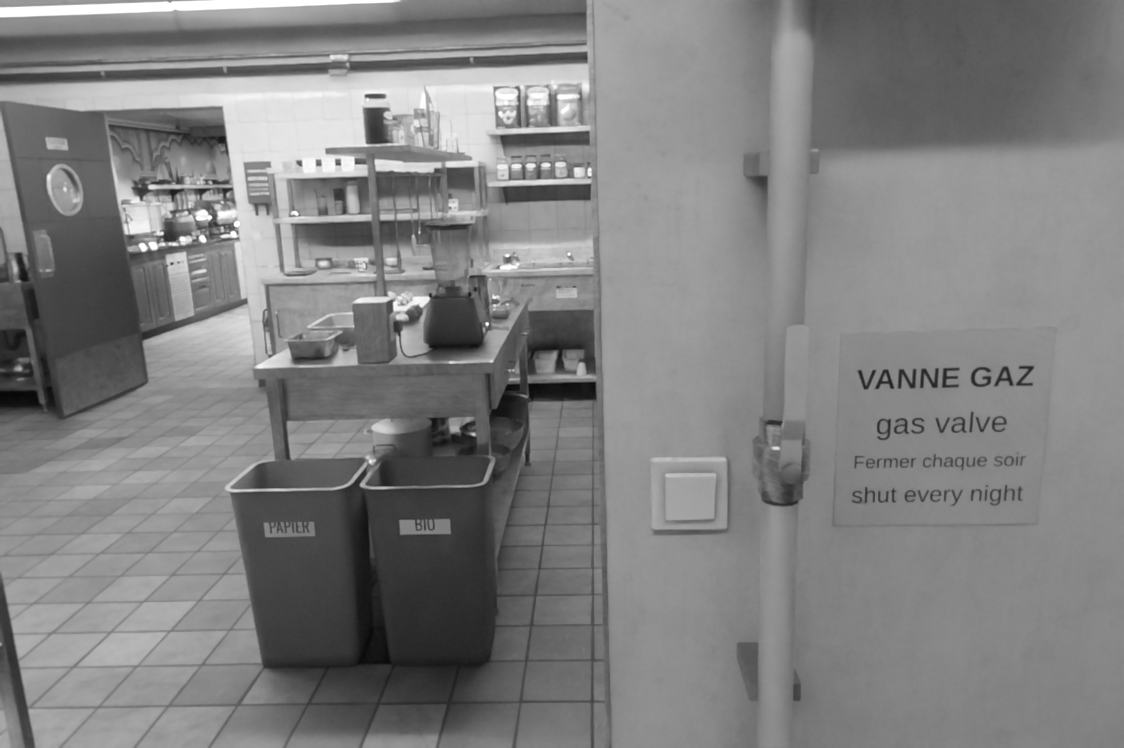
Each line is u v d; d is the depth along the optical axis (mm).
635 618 869
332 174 5476
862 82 738
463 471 2644
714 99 747
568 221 5898
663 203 770
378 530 2433
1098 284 770
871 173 756
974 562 838
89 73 5699
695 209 770
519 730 2237
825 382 802
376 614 2871
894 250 771
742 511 836
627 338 801
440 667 2544
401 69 5711
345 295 5405
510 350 3221
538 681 2452
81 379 5700
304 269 5862
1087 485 815
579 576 3089
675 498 823
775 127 672
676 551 850
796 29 648
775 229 689
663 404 814
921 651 863
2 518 3878
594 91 748
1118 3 716
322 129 5824
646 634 873
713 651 874
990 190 755
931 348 789
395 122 2869
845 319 787
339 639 2535
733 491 832
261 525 2443
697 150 758
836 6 725
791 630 771
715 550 847
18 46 5786
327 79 5747
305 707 2377
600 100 751
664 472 823
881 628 859
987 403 799
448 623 2505
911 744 889
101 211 5953
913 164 753
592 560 3218
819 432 814
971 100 738
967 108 740
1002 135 744
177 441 4968
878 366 796
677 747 902
